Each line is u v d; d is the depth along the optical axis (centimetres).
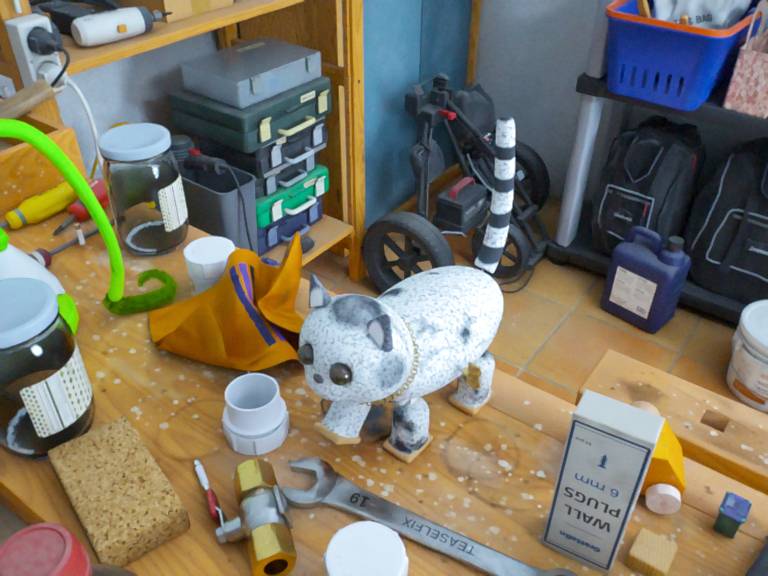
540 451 56.9
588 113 197.2
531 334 201.0
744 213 187.7
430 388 51.4
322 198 223.5
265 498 49.0
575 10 227.7
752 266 193.2
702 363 191.9
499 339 199.1
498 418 59.7
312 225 206.6
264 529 47.3
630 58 175.0
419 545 49.9
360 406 54.2
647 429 40.9
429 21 226.0
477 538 50.4
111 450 52.9
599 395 43.1
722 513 49.7
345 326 45.5
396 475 54.8
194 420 59.2
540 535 50.6
